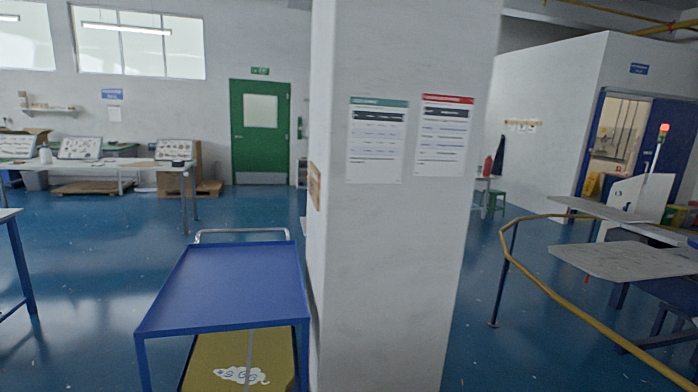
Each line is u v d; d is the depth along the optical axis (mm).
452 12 1044
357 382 1377
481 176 5173
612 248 2049
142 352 1133
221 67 5984
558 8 5457
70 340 2099
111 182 5856
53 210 4481
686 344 2438
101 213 4492
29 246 3364
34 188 5308
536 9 5364
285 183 6883
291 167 6822
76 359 1948
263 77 6210
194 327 1159
